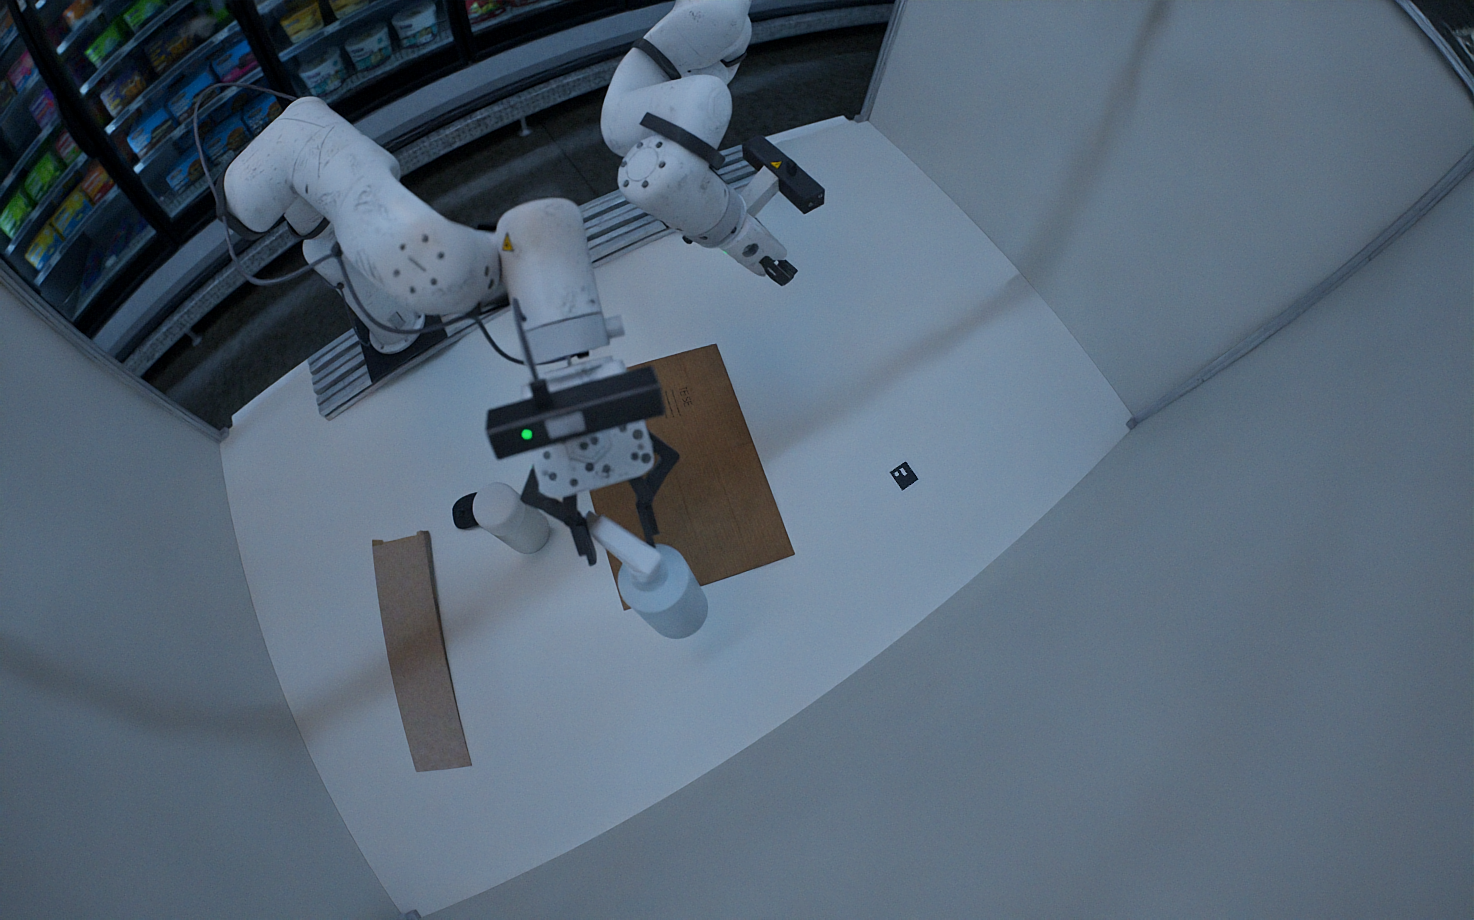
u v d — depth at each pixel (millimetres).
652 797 767
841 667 870
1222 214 688
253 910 338
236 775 481
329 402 869
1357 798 79
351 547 828
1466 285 168
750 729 822
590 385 373
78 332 398
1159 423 903
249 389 1609
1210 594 283
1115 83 721
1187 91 610
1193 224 753
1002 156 1056
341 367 895
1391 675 101
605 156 2142
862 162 1270
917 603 919
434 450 908
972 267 1191
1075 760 246
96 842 162
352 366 900
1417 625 102
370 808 680
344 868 576
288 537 812
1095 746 244
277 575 785
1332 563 188
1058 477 1034
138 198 1031
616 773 773
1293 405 398
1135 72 672
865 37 2759
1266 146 540
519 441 354
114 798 230
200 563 641
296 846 508
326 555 815
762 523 933
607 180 2092
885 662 794
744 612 884
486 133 2004
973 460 1023
